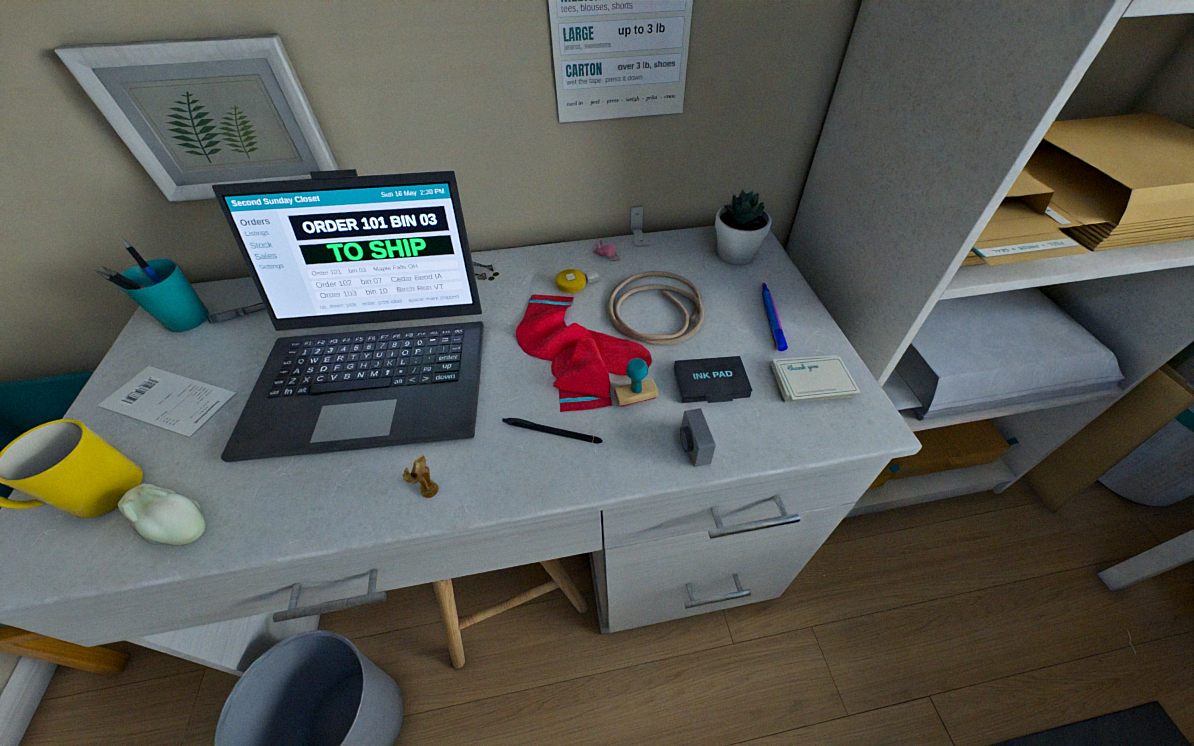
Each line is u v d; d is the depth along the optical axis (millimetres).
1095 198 759
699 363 724
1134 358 1027
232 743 847
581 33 717
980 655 1146
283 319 755
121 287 732
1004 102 548
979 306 1066
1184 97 892
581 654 1149
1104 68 897
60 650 1003
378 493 607
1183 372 1230
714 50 770
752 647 1158
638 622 1108
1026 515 1373
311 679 1031
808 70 820
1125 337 1038
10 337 908
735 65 793
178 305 765
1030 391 997
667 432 665
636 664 1135
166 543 548
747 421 677
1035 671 1124
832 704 1084
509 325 804
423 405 676
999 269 722
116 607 591
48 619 581
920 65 654
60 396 965
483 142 808
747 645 1161
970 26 575
